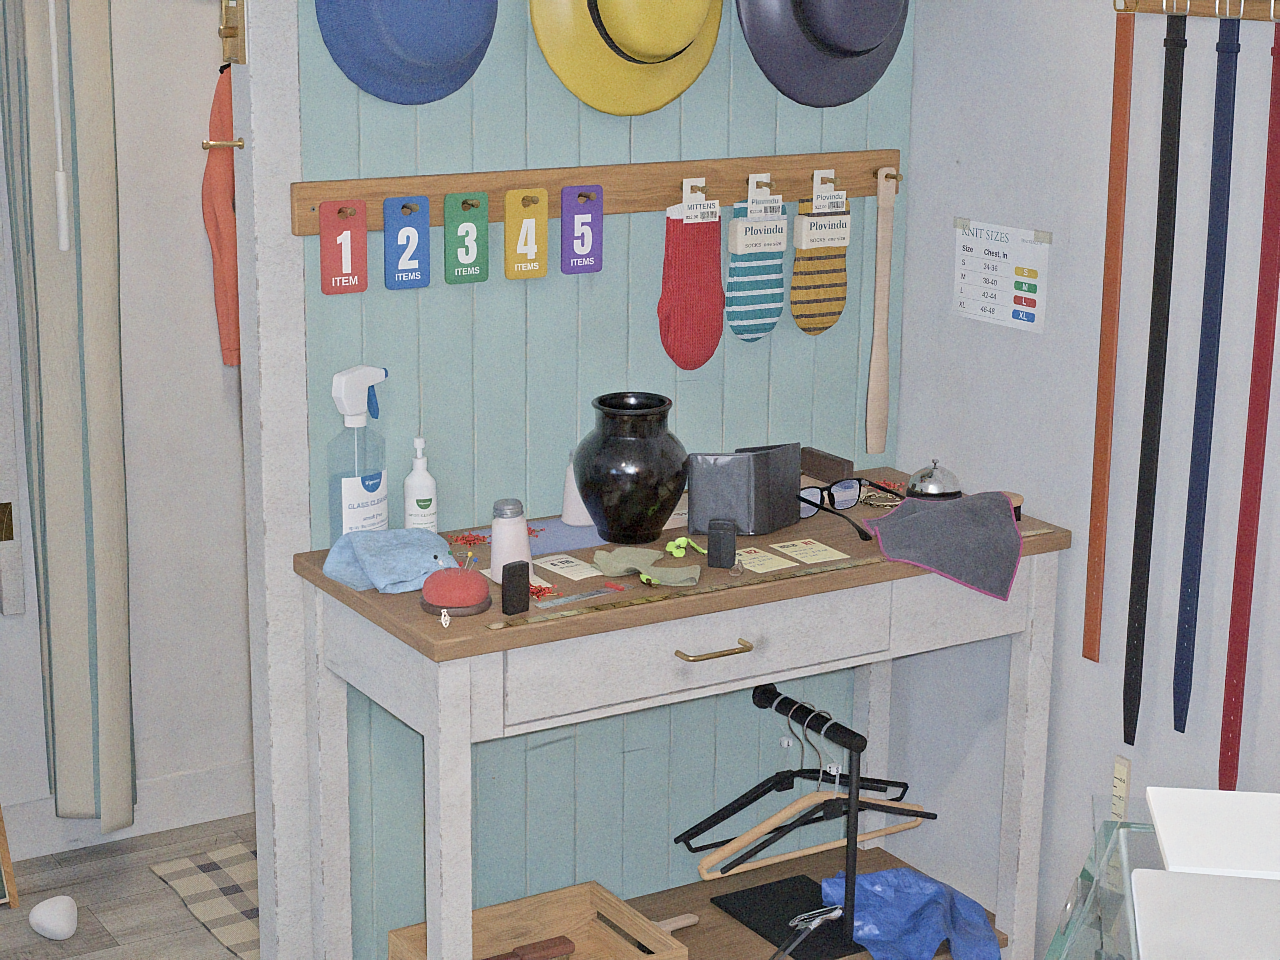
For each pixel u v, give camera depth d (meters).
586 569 3.024
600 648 2.885
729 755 3.586
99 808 3.944
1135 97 3.079
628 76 3.121
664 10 3.035
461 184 3.080
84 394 3.771
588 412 3.301
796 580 3.000
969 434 3.473
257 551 3.091
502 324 3.192
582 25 3.062
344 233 2.981
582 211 3.168
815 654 3.078
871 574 3.066
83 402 3.774
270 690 3.119
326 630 3.070
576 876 3.479
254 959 3.757
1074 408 3.261
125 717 3.875
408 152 3.055
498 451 3.235
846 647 3.104
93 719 3.907
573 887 3.316
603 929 3.312
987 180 3.364
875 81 3.375
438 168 3.084
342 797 3.156
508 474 3.252
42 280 3.716
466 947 2.865
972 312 3.425
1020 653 3.300
